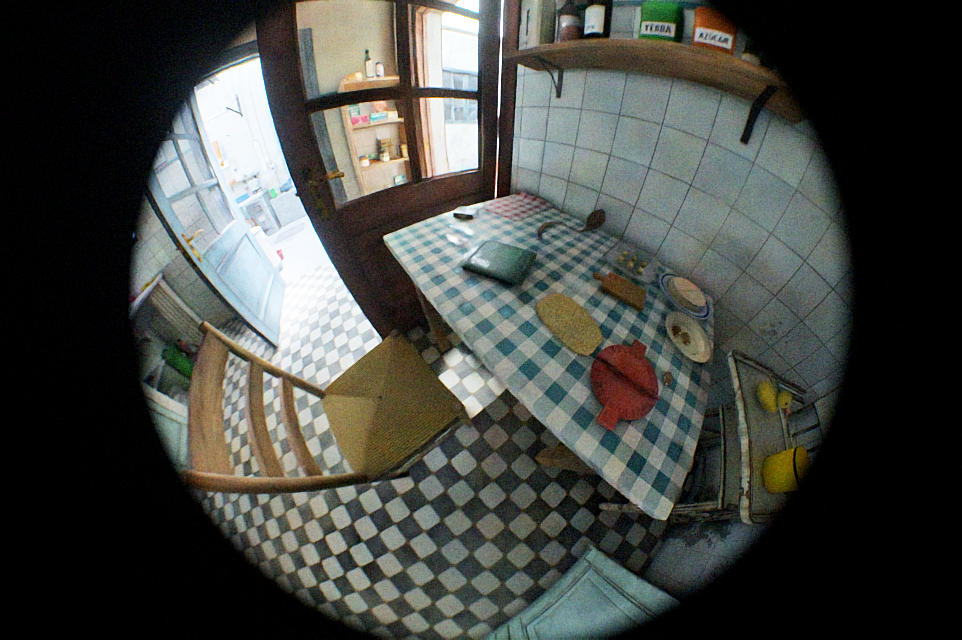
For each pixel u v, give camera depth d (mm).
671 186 446
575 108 531
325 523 396
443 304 416
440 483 648
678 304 407
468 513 560
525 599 260
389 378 581
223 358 193
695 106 259
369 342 1152
